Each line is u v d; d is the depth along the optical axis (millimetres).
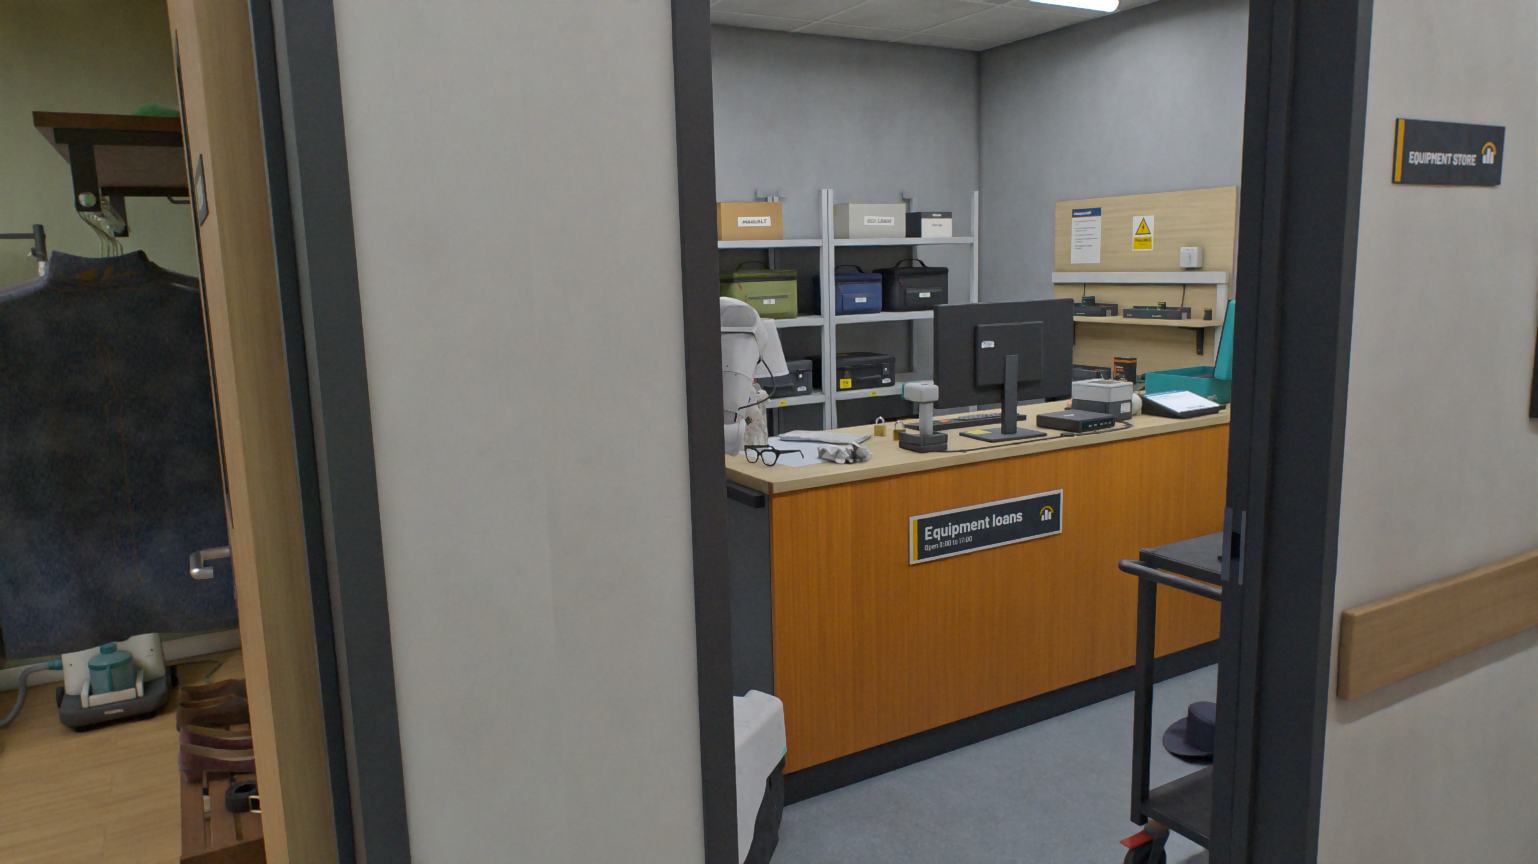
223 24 876
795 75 5083
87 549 1856
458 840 898
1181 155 4591
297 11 748
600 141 882
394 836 861
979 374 3121
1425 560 1656
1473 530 1722
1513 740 1896
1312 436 1492
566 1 852
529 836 932
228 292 904
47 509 1794
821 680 2815
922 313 5002
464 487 861
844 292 4895
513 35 834
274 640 960
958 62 5573
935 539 2950
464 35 815
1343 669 1557
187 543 1924
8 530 1763
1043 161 5311
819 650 2799
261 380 926
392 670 843
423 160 812
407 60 796
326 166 770
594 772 956
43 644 1813
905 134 5459
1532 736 1933
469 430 857
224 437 1403
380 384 817
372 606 828
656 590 964
